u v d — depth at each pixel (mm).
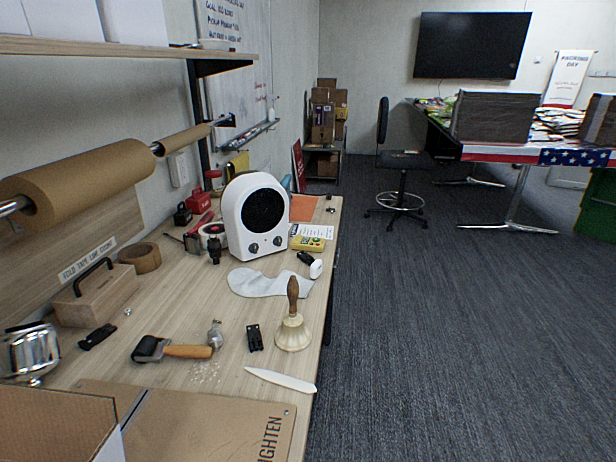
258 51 2171
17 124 693
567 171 4203
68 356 678
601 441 1405
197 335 734
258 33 2146
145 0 670
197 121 1383
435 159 5388
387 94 5252
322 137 4258
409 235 3045
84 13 545
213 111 1569
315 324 769
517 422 1472
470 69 4891
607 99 2214
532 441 1399
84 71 849
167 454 496
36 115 732
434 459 1329
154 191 1179
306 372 651
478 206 3688
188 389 614
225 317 786
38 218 564
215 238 966
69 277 828
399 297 2238
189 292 868
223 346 707
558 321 2054
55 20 492
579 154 2168
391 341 1884
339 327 1977
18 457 378
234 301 839
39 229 574
